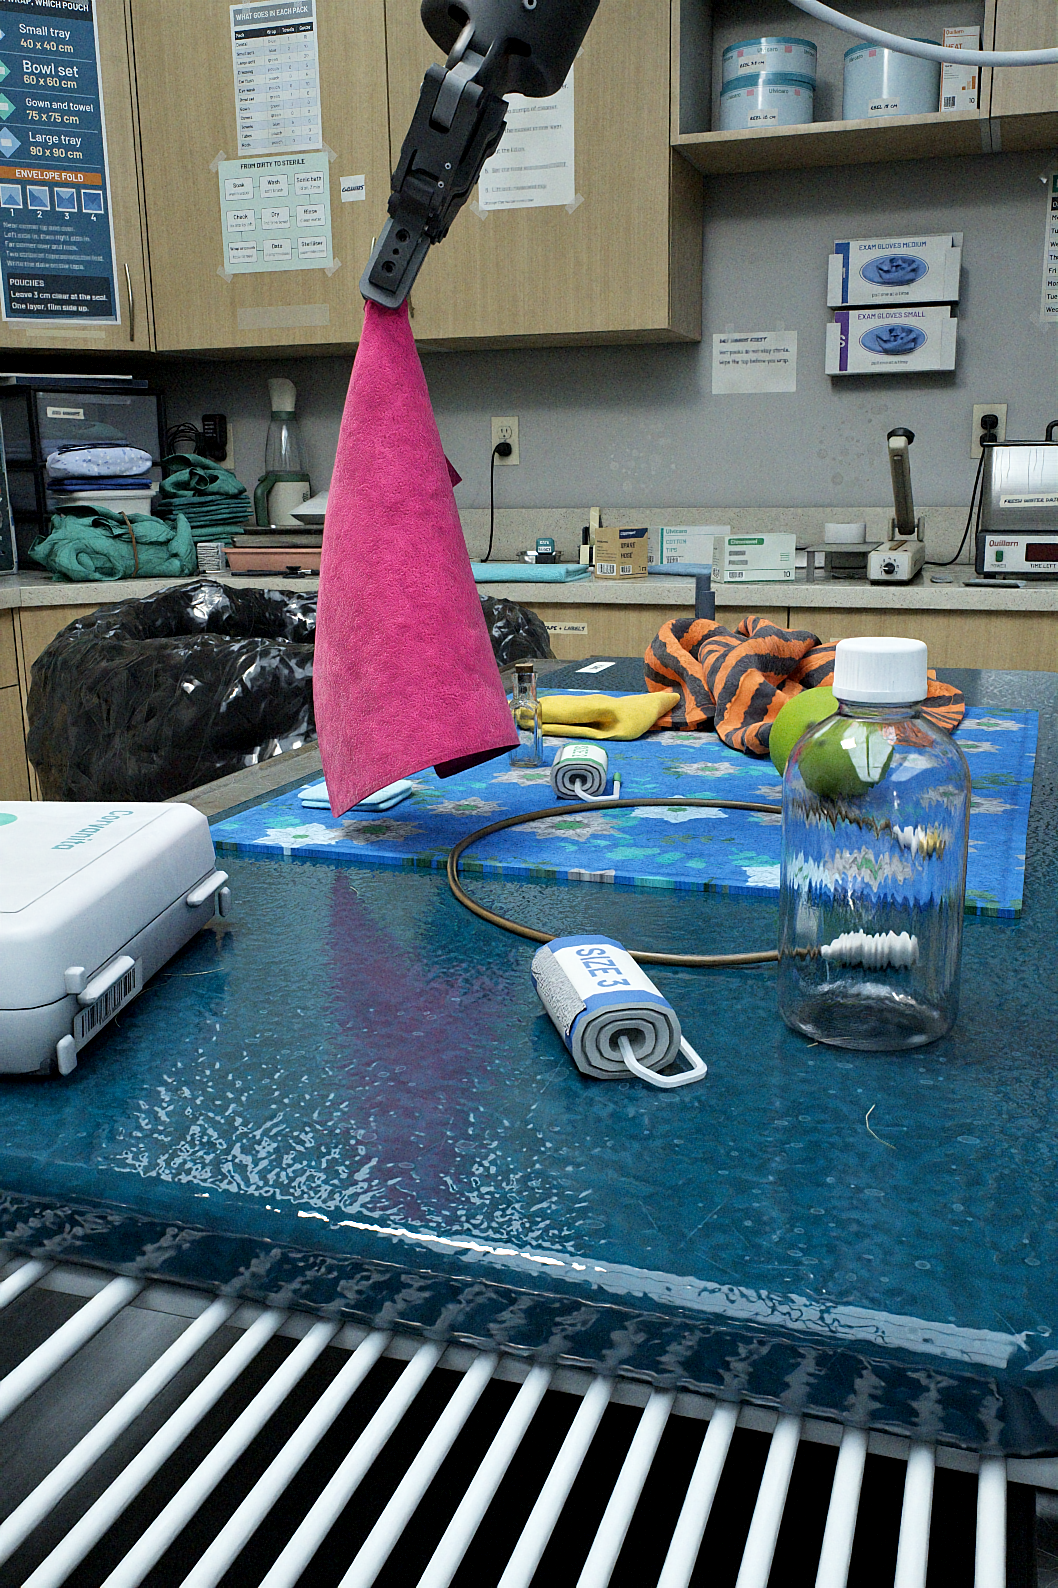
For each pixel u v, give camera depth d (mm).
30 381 3173
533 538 3381
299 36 2971
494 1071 455
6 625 2813
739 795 813
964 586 2543
